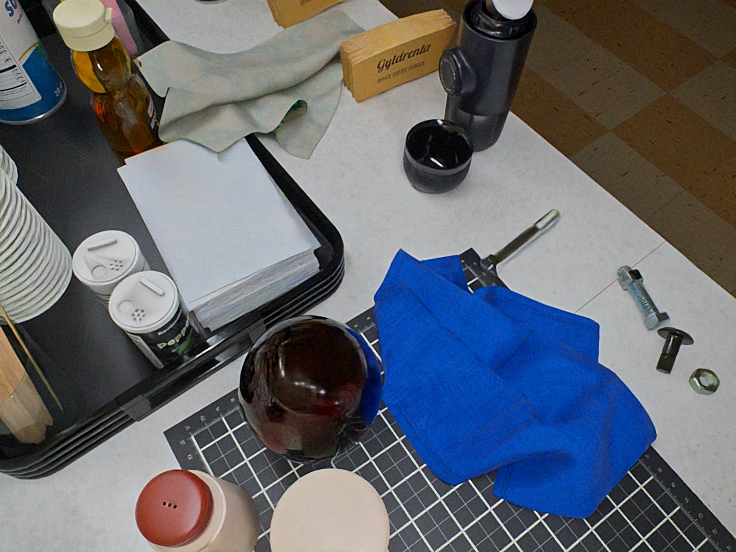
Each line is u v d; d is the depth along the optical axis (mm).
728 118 1885
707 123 1871
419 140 536
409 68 591
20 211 412
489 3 446
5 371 355
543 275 499
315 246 454
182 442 417
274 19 656
